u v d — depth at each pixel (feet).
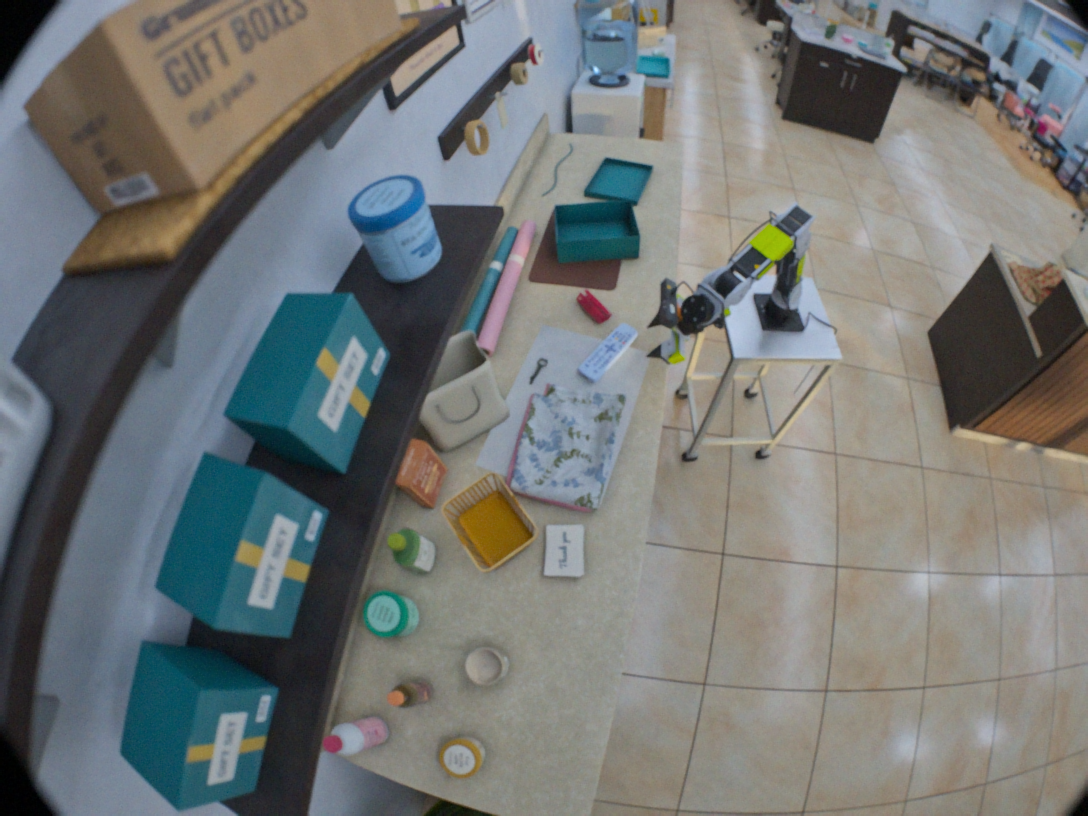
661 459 6.376
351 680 2.593
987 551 5.092
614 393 3.536
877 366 6.865
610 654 2.637
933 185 9.719
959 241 8.496
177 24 0.461
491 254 4.389
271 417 1.356
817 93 9.846
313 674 1.327
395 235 1.918
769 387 6.809
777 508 5.889
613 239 3.999
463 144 3.353
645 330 3.809
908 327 7.237
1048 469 5.519
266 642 1.380
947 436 6.115
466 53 2.935
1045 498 5.278
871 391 6.642
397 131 2.421
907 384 6.652
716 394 4.684
